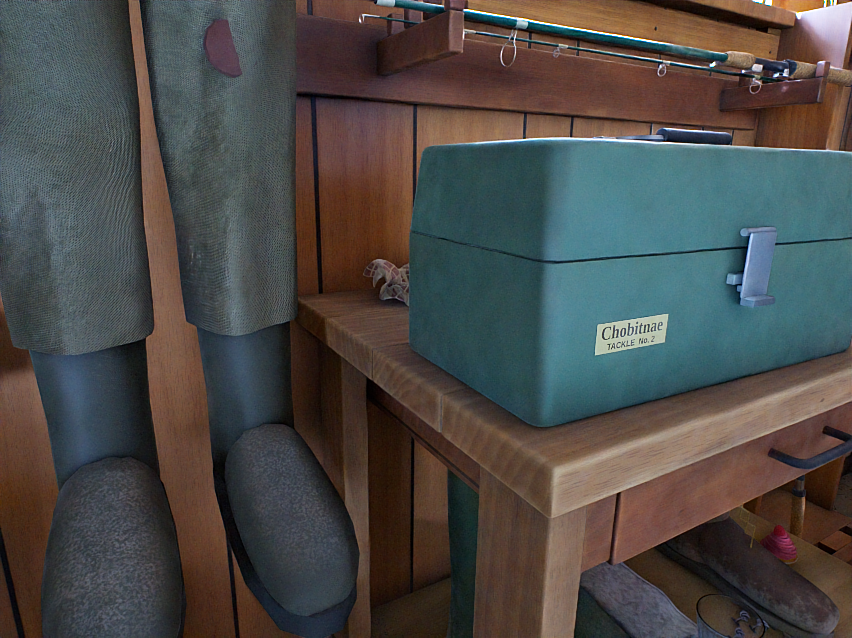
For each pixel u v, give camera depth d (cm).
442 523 100.7
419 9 57.2
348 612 45.2
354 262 79.9
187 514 76.2
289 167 53.4
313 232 75.7
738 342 45.5
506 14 79.8
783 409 45.3
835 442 59.4
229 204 49.4
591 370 38.0
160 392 70.6
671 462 38.8
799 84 95.5
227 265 49.4
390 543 95.7
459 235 43.0
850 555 133.8
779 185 43.8
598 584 98.7
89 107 44.4
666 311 40.2
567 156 33.6
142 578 39.8
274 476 49.2
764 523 119.6
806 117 109.8
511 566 43.1
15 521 65.8
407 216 82.4
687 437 39.1
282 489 48.2
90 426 46.9
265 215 51.9
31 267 43.4
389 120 77.4
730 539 98.6
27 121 42.8
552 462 33.4
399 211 81.5
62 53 42.1
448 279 45.2
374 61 72.0
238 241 49.8
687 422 39.1
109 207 45.6
